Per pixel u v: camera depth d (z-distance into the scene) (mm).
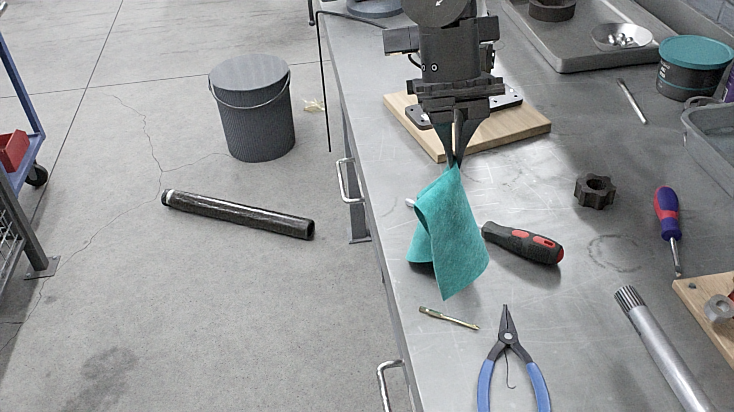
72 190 2521
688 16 1221
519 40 1321
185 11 3956
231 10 3928
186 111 2969
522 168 969
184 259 2169
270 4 3972
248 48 3479
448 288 735
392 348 1827
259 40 3554
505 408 647
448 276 726
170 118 2926
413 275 802
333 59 1339
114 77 3288
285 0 4012
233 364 1812
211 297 2023
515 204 902
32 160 2344
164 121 2907
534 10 1383
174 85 3182
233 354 1840
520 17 1315
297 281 2058
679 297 751
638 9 1323
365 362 1793
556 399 652
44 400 1750
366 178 970
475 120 590
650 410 637
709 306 672
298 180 2493
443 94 565
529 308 750
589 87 1152
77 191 2514
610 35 1262
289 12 3853
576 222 865
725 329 696
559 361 689
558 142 1019
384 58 1288
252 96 2407
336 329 1893
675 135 1017
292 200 2395
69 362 1849
